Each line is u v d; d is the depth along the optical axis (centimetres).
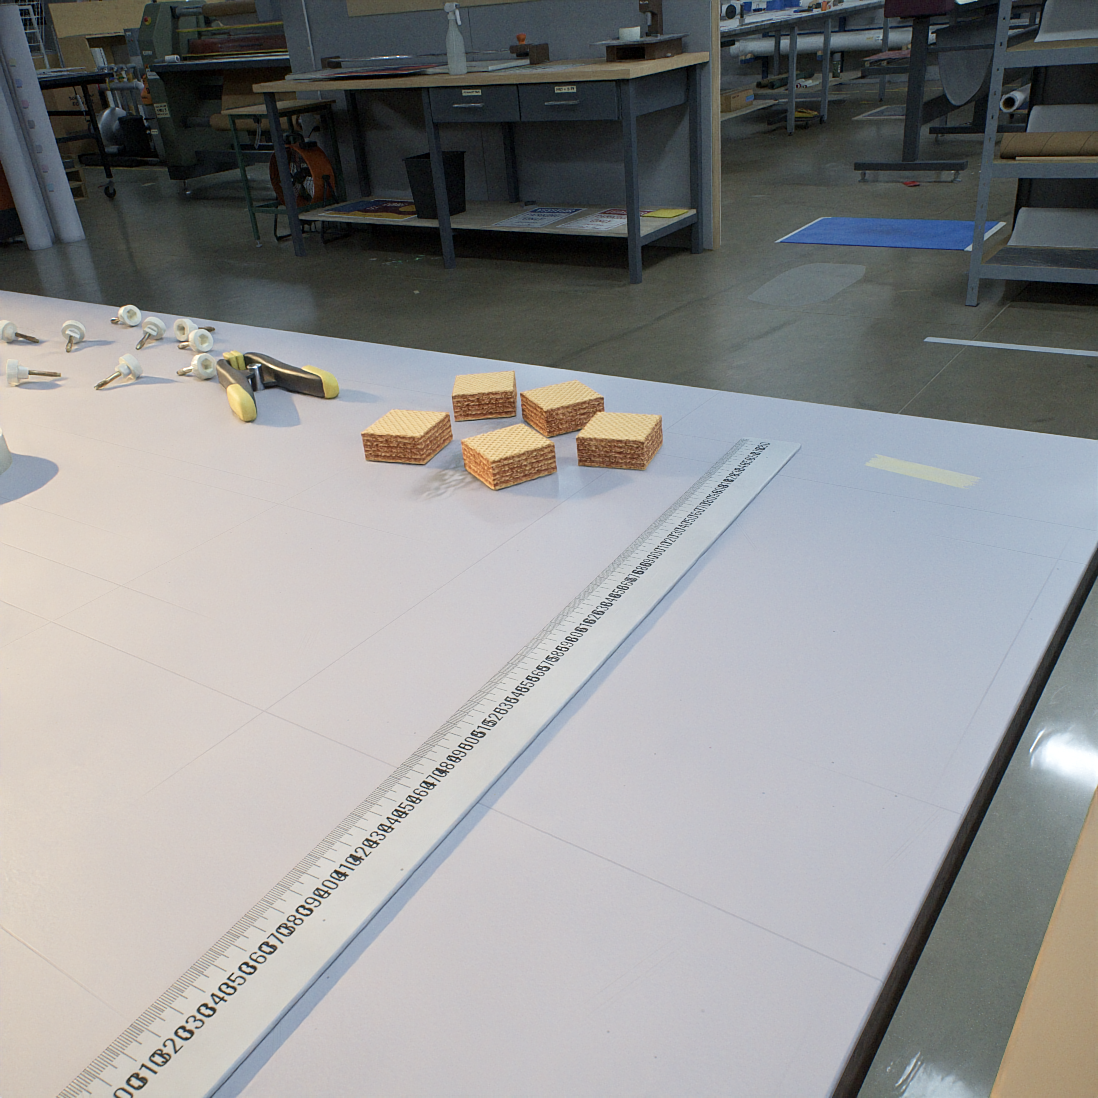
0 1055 37.0
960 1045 133.5
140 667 58.4
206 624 62.0
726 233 564.8
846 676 52.1
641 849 42.9
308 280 550.0
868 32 1141.8
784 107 863.2
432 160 522.3
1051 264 392.0
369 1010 37.2
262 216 739.5
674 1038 35.2
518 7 535.4
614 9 507.0
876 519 66.6
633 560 63.9
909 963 40.3
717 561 63.5
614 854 42.7
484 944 39.3
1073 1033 34.2
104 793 49.0
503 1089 34.1
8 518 78.3
